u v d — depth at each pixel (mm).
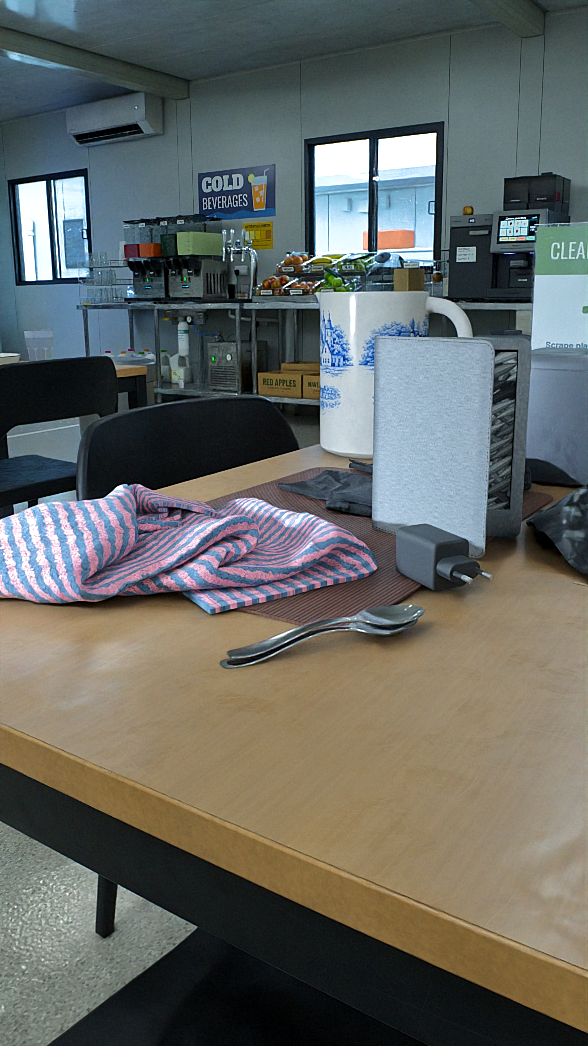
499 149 5488
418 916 303
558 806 360
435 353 689
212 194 6882
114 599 615
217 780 383
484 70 5426
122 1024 579
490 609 588
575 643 528
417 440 721
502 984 288
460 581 622
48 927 1284
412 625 541
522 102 5335
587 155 5186
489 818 352
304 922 350
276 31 5513
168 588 605
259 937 369
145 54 5999
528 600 604
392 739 417
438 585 614
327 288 5737
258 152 6550
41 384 2186
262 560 652
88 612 590
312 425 6260
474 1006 309
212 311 7157
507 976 286
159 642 538
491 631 549
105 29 5407
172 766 395
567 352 966
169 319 6724
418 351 703
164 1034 572
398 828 347
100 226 7687
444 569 601
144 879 407
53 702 458
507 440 735
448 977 313
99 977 1186
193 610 592
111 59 6078
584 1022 273
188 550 627
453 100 5588
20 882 1386
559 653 514
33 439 5791
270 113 6411
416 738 418
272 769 392
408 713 443
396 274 5417
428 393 702
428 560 613
